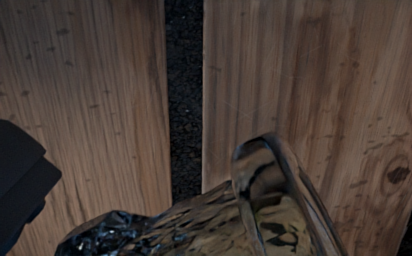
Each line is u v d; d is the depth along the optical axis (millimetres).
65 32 200
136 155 241
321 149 254
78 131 229
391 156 263
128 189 253
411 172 272
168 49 211
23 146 82
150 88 220
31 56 205
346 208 282
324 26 214
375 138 254
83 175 244
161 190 256
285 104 235
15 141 81
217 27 208
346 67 227
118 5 197
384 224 294
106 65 211
